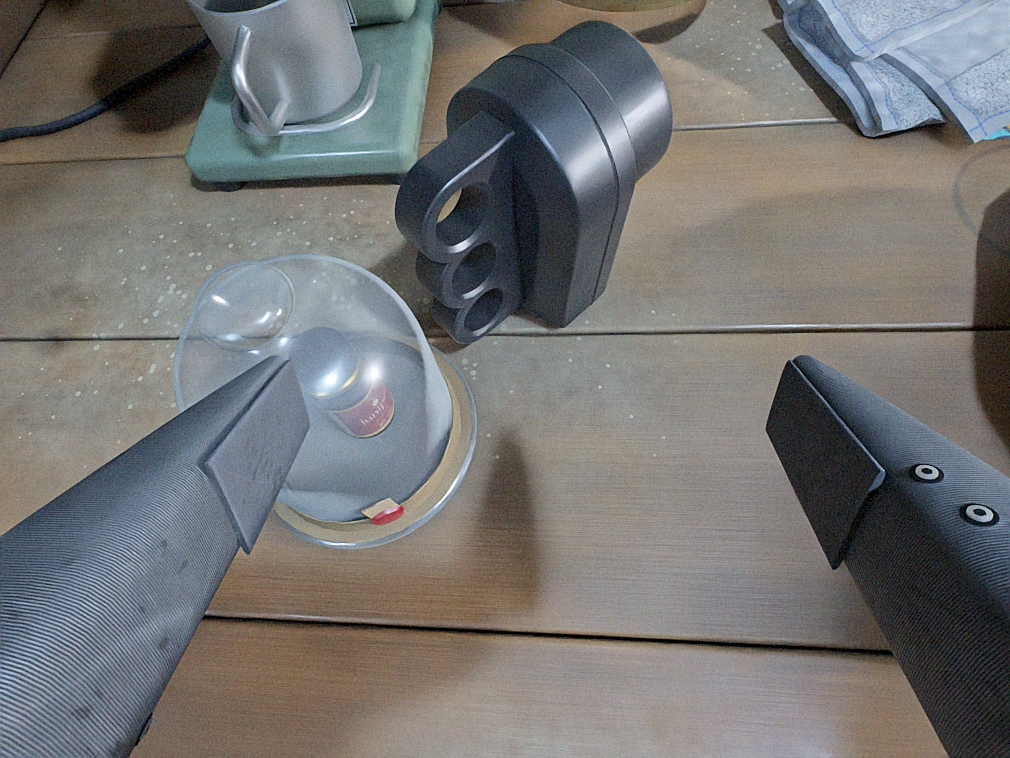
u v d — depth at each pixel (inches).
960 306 9.61
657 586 8.21
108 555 2.57
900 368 9.25
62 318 11.61
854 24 11.47
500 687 7.86
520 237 8.26
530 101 6.51
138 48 15.53
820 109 11.90
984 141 11.07
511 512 8.90
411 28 12.67
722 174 11.41
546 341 10.17
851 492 3.12
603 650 7.92
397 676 8.05
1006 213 10.30
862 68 11.40
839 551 3.26
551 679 7.83
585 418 9.45
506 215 7.68
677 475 8.88
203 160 11.68
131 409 10.48
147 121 14.11
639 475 8.94
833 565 3.33
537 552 8.60
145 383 10.70
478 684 7.90
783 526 8.38
